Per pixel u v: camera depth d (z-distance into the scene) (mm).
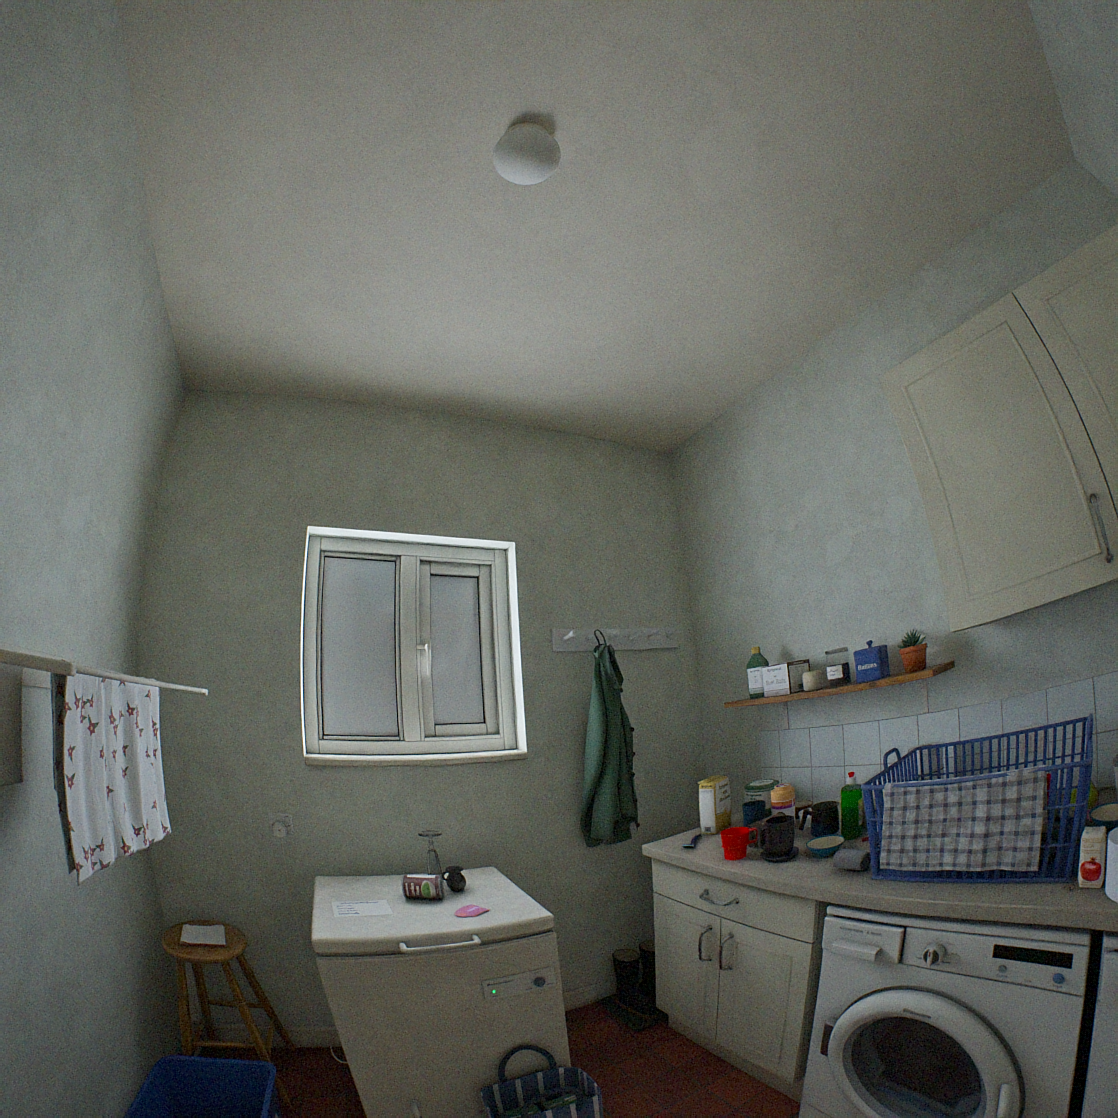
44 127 242
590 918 1550
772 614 1775
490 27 518
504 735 1769
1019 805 470
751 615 1877
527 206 1035
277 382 1571
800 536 1677
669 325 1533
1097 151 373
